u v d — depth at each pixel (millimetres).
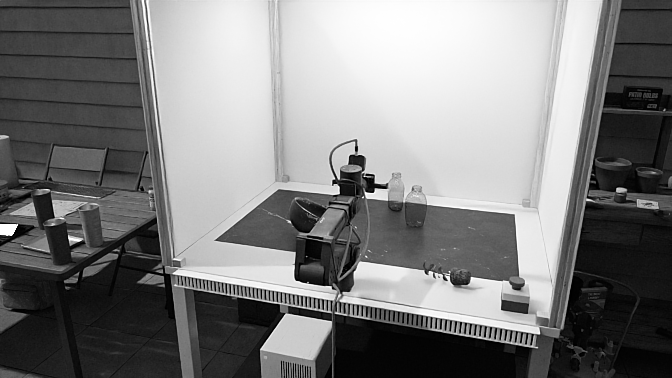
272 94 2226
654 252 2720
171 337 2745
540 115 1968
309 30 2120
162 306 3032
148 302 3073
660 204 2266
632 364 2555
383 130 2166
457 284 1457
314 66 2163
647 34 2405
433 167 2155
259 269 1561
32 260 2030
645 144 2563
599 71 1073
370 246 1716
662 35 2389
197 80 1655
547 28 1865
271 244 1726
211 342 2706
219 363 2545
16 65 3477
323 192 2226
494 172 2088
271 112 2242
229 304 3056
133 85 3277
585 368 1953
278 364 2015
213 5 1702
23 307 2935
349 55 2105
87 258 2048
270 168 2292
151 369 2500
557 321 1270
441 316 1331
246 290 1482
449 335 2776
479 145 2071
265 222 1905
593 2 1293
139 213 2505
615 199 2290
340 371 2141
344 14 2058
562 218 1423
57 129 3558
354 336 2372
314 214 1851
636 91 2341
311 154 2297
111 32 3187
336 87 2165
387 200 2136
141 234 2924
